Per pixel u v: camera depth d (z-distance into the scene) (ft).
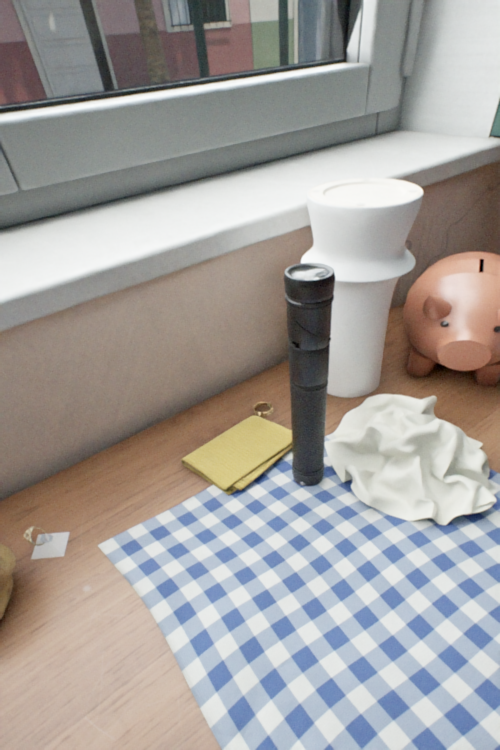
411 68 1.979
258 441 1.550
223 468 1.464
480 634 1.071
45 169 1.385
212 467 1.469
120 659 1.075
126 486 1.476
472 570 1.190
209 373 1.800
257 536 1.305
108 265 1.216
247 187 1.674
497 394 1.712
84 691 1.030
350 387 1.707
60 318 1.301
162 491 1.452
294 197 1.552
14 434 1.421
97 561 1.274
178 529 1.336
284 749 0.929
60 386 1.425
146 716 0.987
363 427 1.551
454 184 2.083
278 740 0.940
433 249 2.280
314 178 1.713
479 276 1.550
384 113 2.165
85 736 0.968
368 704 0.979
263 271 1.673
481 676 1.007
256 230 1.440
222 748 0.936
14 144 1.305
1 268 1.230
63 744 0.961
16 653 1.101
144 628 1.126
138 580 1.221
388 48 1.889
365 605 1.136
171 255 1.307
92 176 1.546
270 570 1.222
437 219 2.156
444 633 1.077
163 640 1.102
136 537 1.323
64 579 1.238
